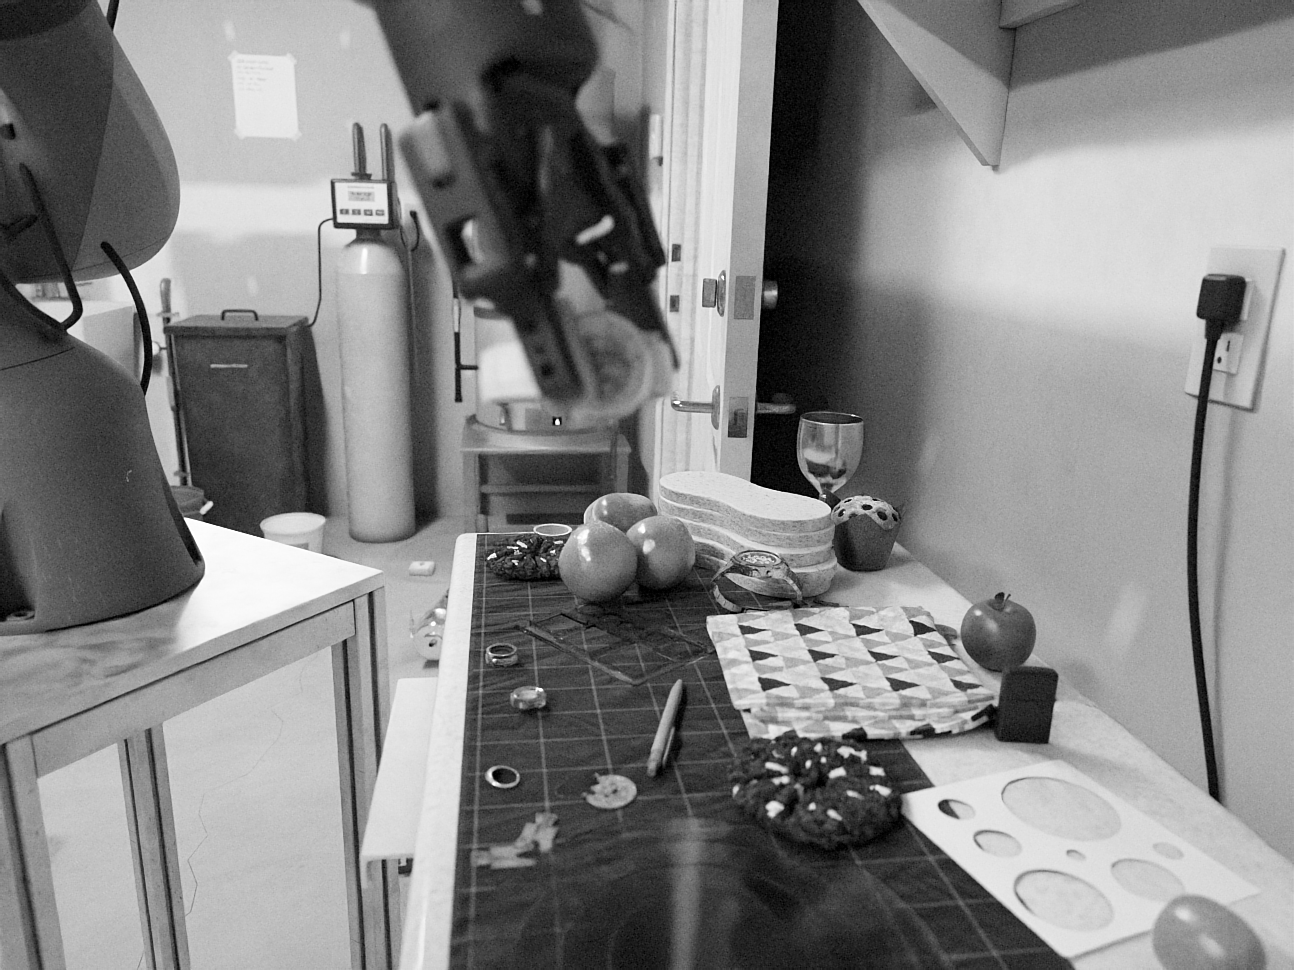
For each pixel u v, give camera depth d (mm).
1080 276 899
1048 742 705
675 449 3254
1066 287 921
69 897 1757
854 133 1461
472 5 329
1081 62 895
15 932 687
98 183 769
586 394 338
